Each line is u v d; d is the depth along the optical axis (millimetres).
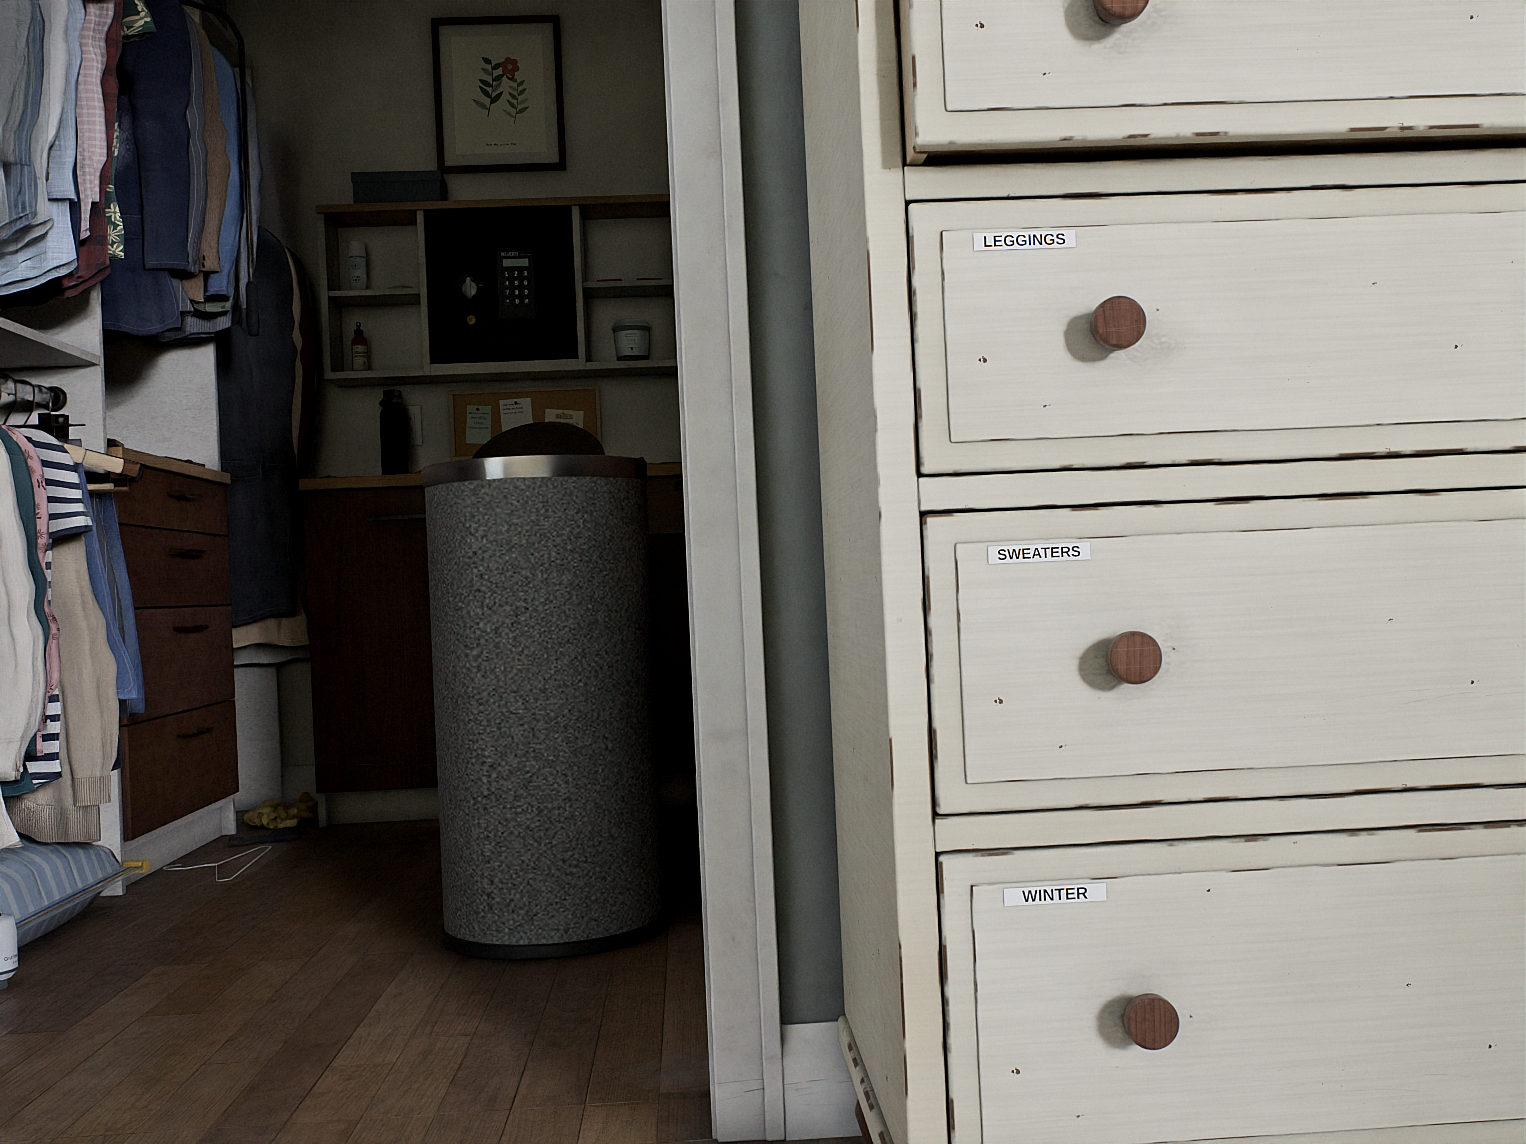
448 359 3868
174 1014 1978
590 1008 1916
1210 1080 1012
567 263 3886
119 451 2862
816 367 1413
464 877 2239
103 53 2545
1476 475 1031
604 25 4046
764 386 1452
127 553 2891
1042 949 1007
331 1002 2002
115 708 2454
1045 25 972
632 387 4041
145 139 2929
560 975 2089
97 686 2443
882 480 1009
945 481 1012
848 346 1143
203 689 3304
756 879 1430
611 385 4038
